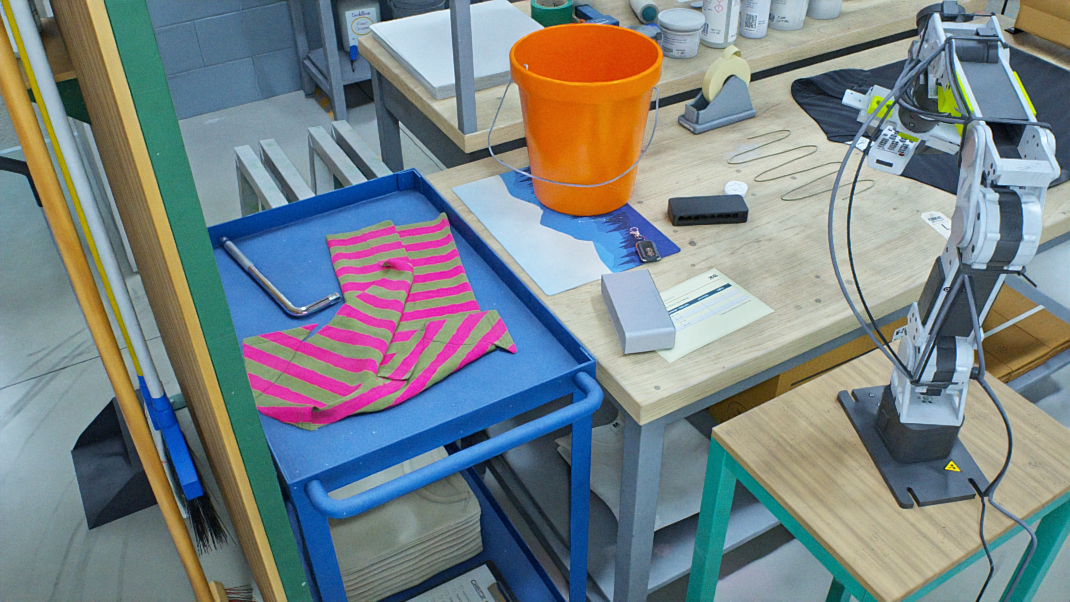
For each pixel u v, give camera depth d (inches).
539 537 78.09
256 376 53.70
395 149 94.88
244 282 61.09
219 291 33.83
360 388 51.48
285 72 158.23
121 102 28.38
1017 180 36.19
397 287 59.69
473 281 60.82
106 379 103.15
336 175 85.13
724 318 56.83
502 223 65.32
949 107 41.19
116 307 70.27
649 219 65.66
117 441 95.40
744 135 75.33
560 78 67.45
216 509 88.43
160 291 48.24
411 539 70.74
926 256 61.73
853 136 74.86
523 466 81.97
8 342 108.44
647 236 63.80
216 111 155.55
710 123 75.63
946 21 45.90
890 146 51.92
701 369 53.24
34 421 97.99
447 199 68.16
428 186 67.87
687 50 83.08
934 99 45.65
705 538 54.75
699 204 65.22
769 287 59.25
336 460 48.62
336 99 143.31
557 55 66.48
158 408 65.18
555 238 63.75
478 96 78.03
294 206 66.08
